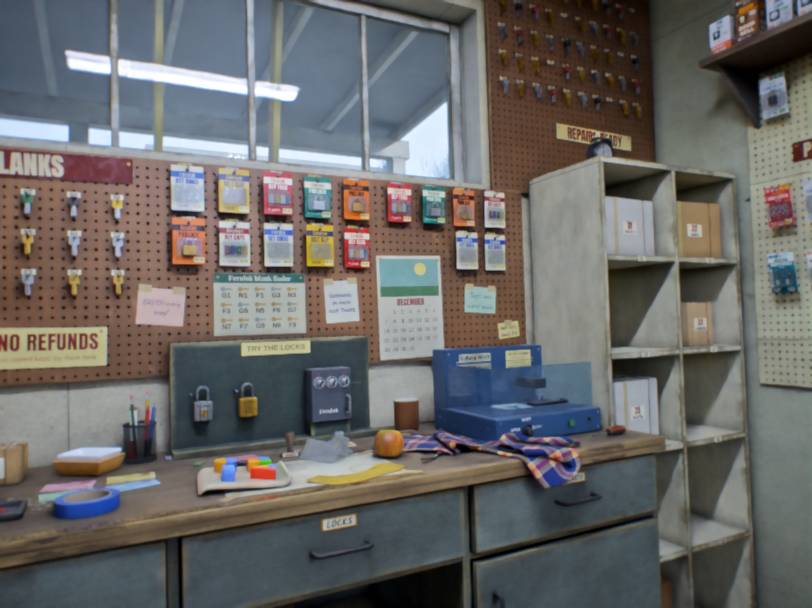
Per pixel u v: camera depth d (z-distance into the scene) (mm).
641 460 1642
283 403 1741
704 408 2359
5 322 1488
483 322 2137
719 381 2301
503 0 2219
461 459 1466
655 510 1689
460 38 2308
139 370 1621
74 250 1543
